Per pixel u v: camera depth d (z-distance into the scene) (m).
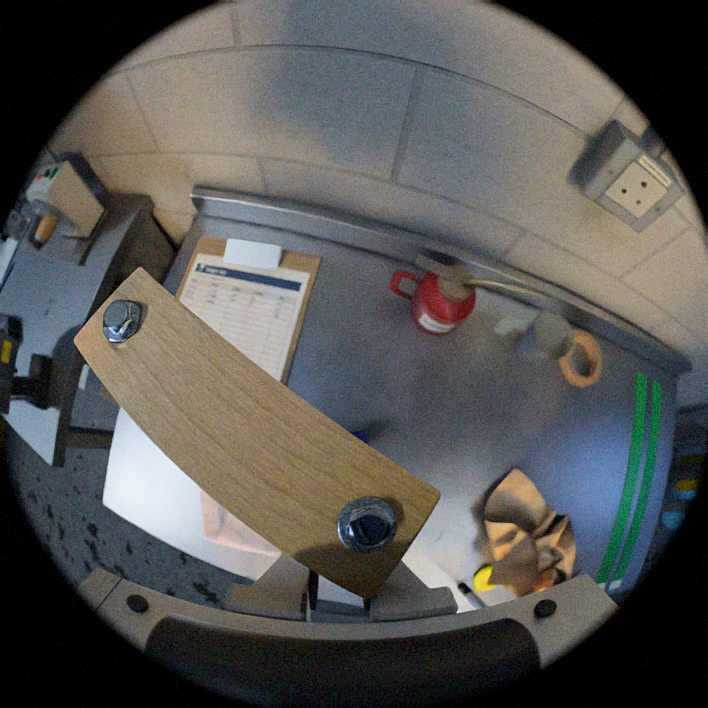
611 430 0.507
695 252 0.265
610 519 0.460
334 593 0.417
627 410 0.520
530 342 0.470
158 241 0.690
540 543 0.401
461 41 0.192
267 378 0.095
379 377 0.506
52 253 0.507
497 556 0.432
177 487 0.441
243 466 0.084
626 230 0.326
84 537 1.058
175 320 0.098
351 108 0.318
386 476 0.089
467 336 0.531
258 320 0.512
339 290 0.536
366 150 0.382
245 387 0.093
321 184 0.470
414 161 0.379
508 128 0.278
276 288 0.527
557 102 0.215
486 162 0.340
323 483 0.086
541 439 0.496
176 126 0.371
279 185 0.491
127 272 1.134
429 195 0.433
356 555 0.078
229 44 0.230
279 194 0.515
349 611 0.910
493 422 0.499
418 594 0.073
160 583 1.062
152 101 0.313
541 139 0.272
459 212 0.447
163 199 0.583
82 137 0.369
